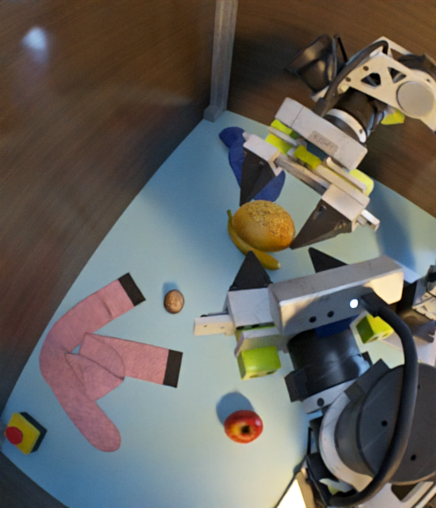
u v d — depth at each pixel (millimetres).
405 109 236
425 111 223
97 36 310
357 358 194
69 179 438
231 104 822
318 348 201
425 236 721
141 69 449
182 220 678
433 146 575
